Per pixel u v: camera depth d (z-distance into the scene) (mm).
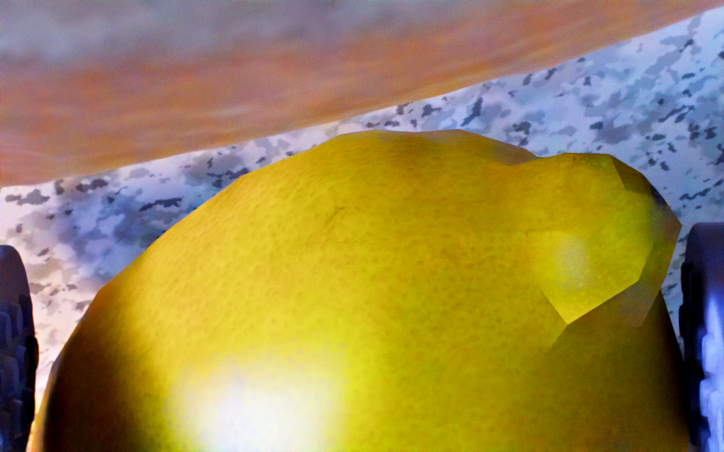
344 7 77
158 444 160
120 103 81
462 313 154
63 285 191
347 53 79
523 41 82
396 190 158
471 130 189
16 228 185
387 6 77
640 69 189
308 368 154
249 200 164
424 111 187
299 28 77
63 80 78
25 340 175
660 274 157
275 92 82
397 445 152
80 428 168
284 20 77
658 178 199
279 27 77
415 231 156
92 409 167
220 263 162
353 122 186
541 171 158
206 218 168
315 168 163
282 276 157
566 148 194
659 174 199
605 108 191
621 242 154
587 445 156
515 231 156
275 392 154
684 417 166
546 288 155
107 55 77
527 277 156
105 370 167
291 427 153
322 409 153
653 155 197
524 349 154
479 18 78
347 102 85
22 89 79
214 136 88
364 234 156
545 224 155
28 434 175
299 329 155
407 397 152
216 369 157
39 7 76
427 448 152
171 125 85
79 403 169
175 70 78
